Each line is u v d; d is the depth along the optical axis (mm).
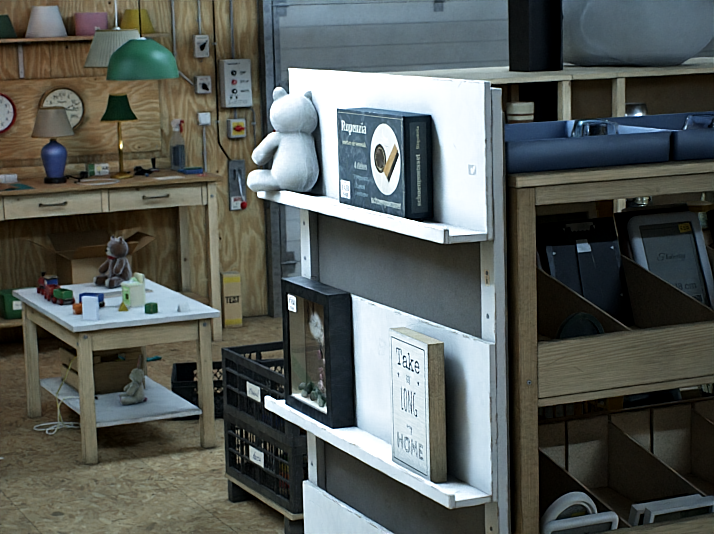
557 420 3310
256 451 6019
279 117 3293
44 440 7254
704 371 2947
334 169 3275
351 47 9936
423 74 6273
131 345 6873
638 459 3264
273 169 3315
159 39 9516
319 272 3470
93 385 6821
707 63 6530
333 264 3401
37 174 9312
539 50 6328
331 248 3403
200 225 9752
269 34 9674
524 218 2759
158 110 9552
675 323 3113
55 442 7215
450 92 2818
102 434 7328
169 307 7083
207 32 9624
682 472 3437
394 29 10033
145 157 9569
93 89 9386
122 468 6782
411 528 3180
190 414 7009
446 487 2865
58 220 9413
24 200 8745
